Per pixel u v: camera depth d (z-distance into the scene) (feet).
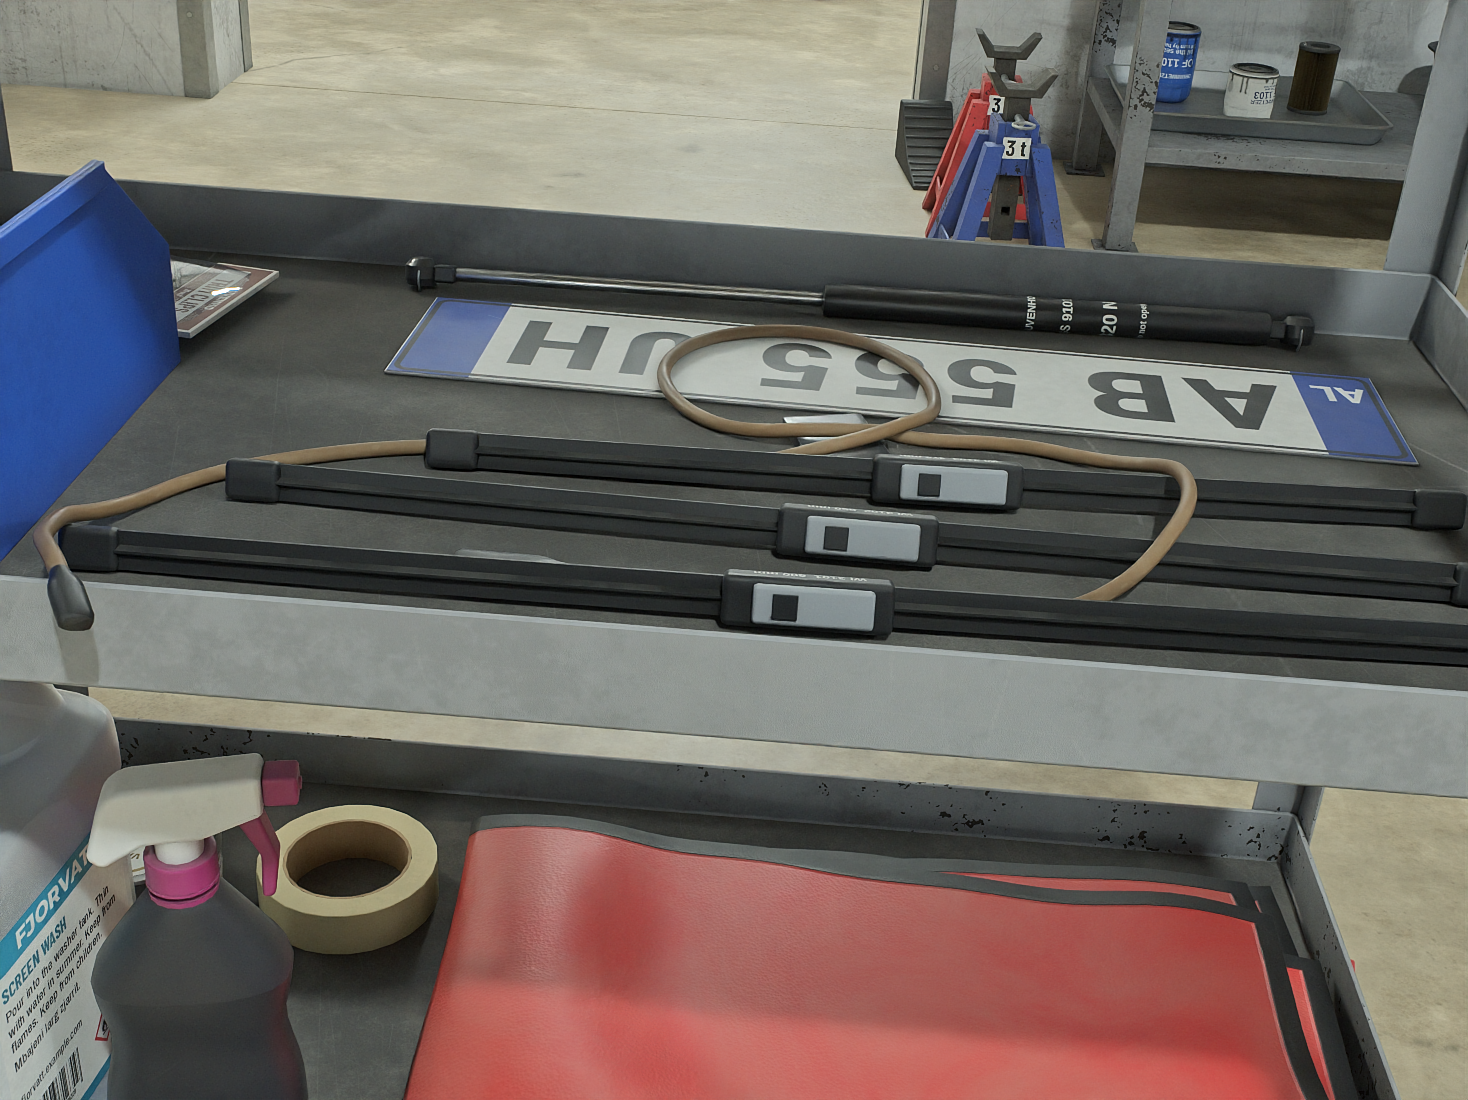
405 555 2.282
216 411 2.774
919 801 3.944
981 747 2.067
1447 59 3.123
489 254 3.394
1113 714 2.034
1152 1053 3.232
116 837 2.604
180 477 2.516
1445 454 2.890
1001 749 2.066
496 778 3.987
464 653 2.049
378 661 2.062
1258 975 3.452
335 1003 3.399
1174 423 2.926
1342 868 4.605
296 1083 2.890
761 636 2.018
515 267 3.403
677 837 3.909
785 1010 3.273
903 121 10.068
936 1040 3.232
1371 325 3.352
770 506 2.590
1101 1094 3.140
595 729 4.975
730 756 4.896
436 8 13.185
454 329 3.117
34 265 2.354
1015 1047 3.230
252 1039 2.787
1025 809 3.936
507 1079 2.993
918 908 3.539
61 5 10.404
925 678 2.026
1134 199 8.825
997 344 3.215
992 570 2.455
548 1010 3.132
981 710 2.042
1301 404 3.028
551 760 3.954
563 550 2.437
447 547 2.426
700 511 2.454
